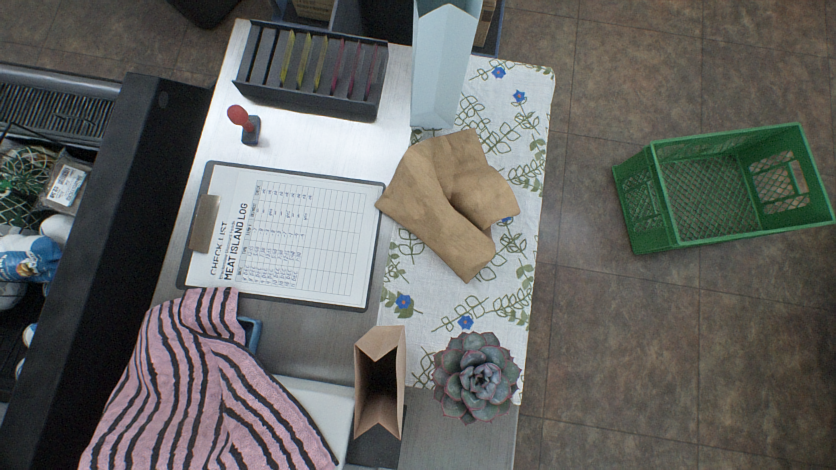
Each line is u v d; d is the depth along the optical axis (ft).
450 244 1.762
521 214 1.974
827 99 5.354
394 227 1.947
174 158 2.168
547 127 2.084
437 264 1.915
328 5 4.367
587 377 4.528
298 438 1.499
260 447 1.449
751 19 5.585
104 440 1.436
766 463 4.392
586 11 5.541
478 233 1.774
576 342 4.606
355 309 1.853
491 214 1.751
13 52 5.174
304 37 2.044
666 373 4.561
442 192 1.724
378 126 2.059
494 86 2.121
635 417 4.454
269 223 1.919
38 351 1.675
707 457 4.388
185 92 2.170
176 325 1.727
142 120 1.901
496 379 1.399
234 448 1.388
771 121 5.264
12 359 3.076
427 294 1.884
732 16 5.587
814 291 4.806
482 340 1.490
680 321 4.688
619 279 4.772
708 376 4.567
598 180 5.027
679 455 4.385
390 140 2.044
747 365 4.604
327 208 1.942
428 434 1.760
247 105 2.063
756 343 4.659
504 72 2.134
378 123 2.062
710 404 4.504
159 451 1.421
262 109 2.061
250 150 2.013
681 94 5.311
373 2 3.680
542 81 2.123
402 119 2.071
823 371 4.614
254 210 1.931
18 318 3.140
